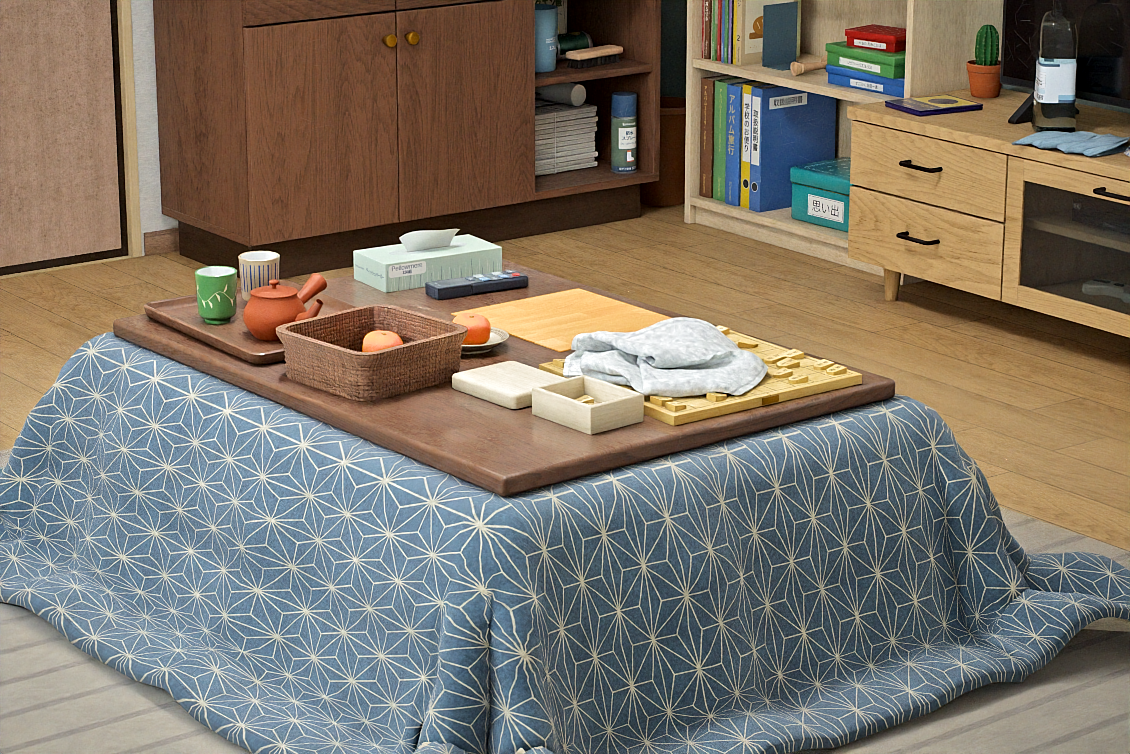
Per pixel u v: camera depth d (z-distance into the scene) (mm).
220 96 6203
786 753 3702
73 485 4392
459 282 4571
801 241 6565
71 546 4384
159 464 4177
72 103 6361
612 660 3681
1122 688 3982
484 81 6482
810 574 3895
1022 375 5561
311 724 3747
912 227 5940
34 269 6399
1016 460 5025
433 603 3614
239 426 4048
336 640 3791
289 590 3902
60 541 4399
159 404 4205
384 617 3702
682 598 3730
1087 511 4749
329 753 3651
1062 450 5082
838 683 3885
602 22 6946
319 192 6273
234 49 6115
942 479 4050
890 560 3971
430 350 4039
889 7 6564
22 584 4296
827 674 3889
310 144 6229
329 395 4015
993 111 5982
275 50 6117
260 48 6092
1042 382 5513
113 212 6492
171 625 4087
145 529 4193
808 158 6737
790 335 5856
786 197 6722
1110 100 5713
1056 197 5774
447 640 3565
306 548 3873
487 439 3809
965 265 5826
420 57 6356
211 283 4342
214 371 4198
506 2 6468
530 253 6570
